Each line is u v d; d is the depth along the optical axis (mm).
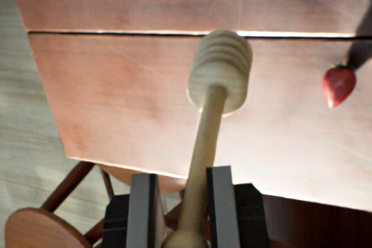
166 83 632
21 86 2077
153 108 660
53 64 717
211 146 212
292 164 591
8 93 2137
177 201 1913
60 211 2308
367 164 545
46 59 719
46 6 677
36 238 1539
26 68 2017
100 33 654
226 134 620
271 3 522
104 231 184
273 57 546
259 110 583
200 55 245
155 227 178
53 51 706
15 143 2260
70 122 750
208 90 237
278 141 588
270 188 621
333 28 502
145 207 182
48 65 723
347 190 570
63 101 739
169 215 1359
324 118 547
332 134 550
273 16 527
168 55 613
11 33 1975
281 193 616
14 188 2413
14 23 1943
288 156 589
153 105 658
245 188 189
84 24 658
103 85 686
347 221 1383
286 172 600
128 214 181
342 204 581
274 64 549
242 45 247
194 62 248
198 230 185
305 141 570
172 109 645
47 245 1526
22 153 2266
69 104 735
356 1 480
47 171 2231
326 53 516
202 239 179
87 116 727
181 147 664
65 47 692
